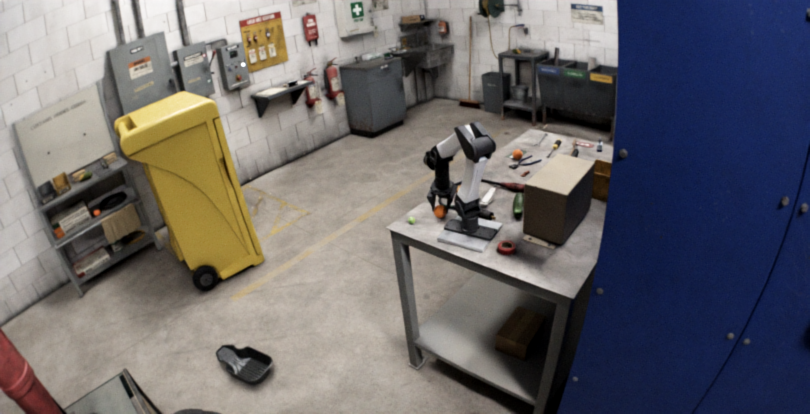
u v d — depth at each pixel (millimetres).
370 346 2297
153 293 2871
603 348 1151
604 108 4315
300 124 4802
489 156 1383
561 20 4554
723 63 615
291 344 2355
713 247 788
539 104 5049
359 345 2311
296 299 2716
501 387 1701
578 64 4671
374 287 2751
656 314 973
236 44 3758
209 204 2721
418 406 1901
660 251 903
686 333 918
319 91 4872
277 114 4533
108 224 2904
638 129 827
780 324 682
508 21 5053
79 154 2917
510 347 1822
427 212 1787
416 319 1971
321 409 1930
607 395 1211
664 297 937
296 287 2827
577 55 4638
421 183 3975
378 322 2462
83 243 3144
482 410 1828
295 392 2035
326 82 4774
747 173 665
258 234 3496
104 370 2137
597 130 4728
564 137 2352
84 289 2955
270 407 1948
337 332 2418
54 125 2652
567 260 1392
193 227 2684
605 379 1192
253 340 2400
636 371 1089
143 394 1025
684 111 728
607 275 1046
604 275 1053
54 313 2654
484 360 1849
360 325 2454
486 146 1350
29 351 2214
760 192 653
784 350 681
